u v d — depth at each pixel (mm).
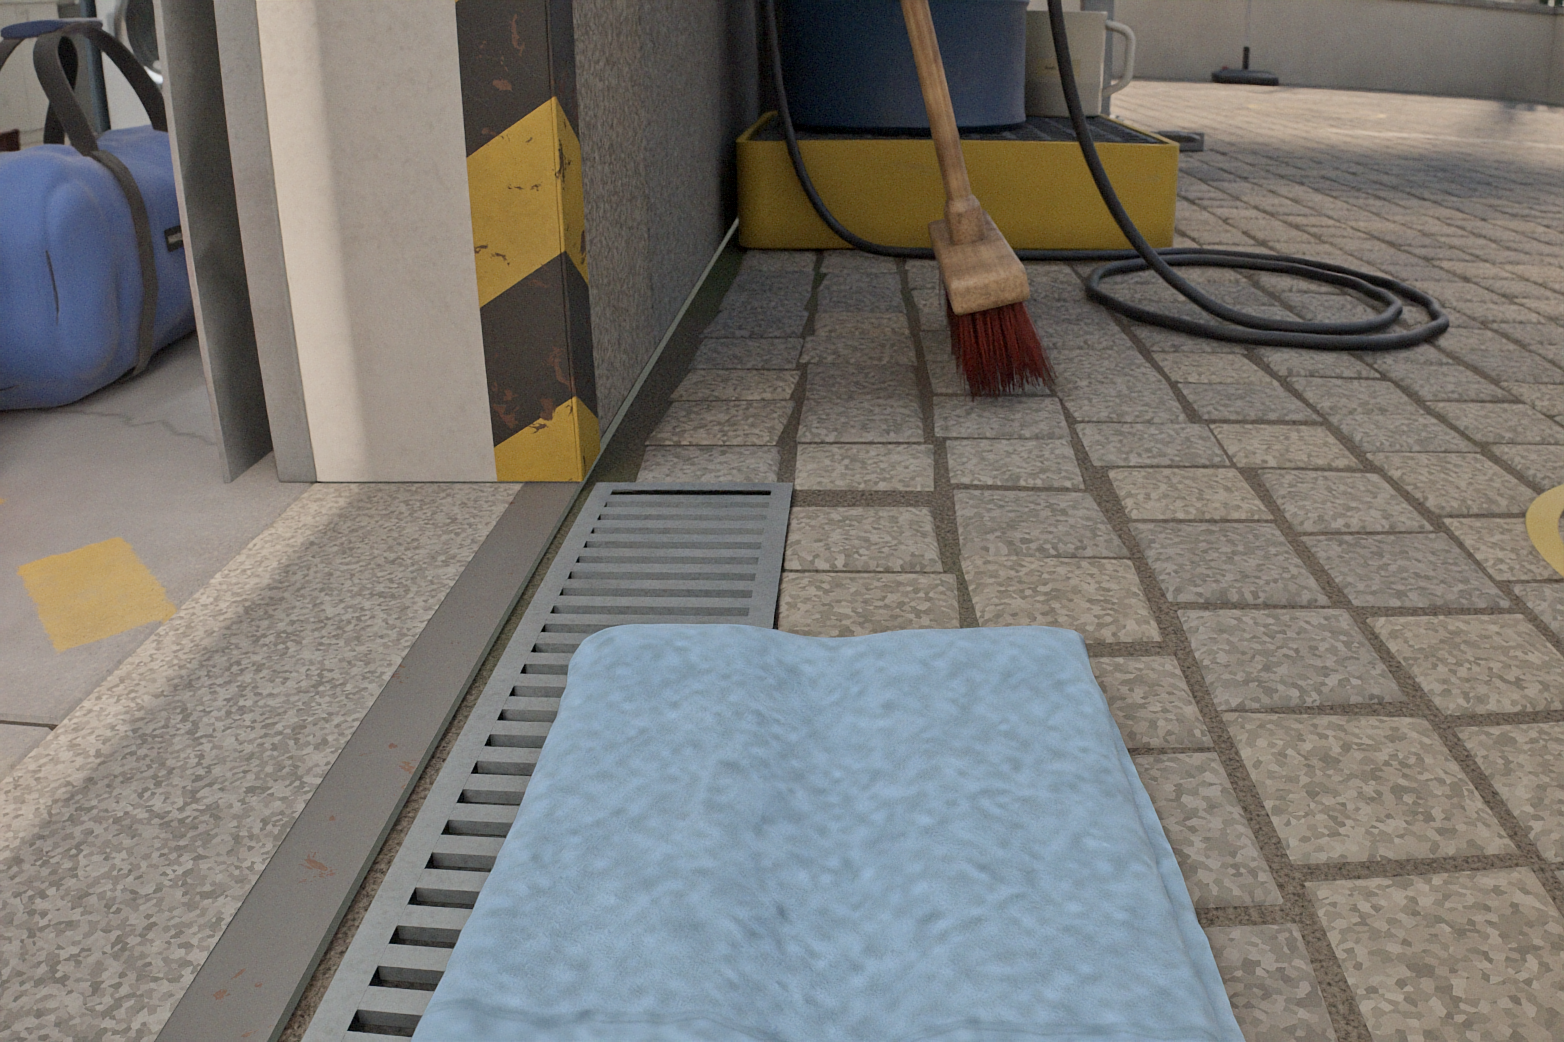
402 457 845
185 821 477
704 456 890
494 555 731
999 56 1662
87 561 727
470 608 665
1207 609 660
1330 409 987
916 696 522
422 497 821
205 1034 368
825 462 879
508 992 354
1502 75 7571
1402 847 454
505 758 528
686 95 1342
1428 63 7586
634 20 1018
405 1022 384
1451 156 3225
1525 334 1235
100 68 3437
